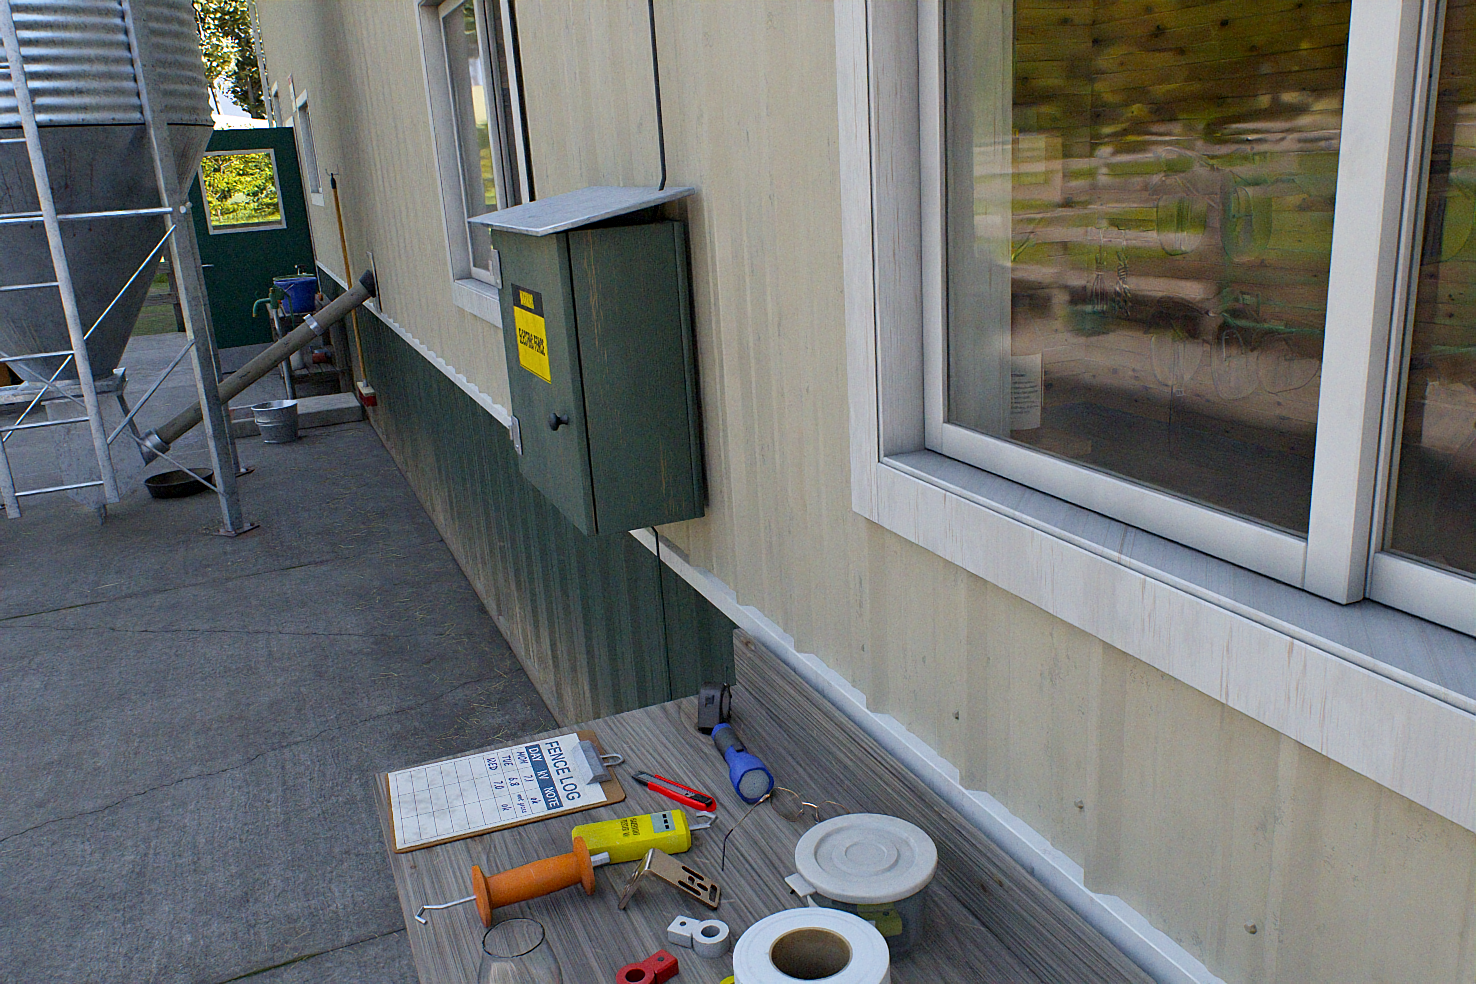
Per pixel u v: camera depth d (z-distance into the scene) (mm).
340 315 6530
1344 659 851
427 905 1429
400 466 7009
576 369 1927
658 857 1402
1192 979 1063
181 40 5672
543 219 1946
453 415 4695
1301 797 919
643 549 2555
